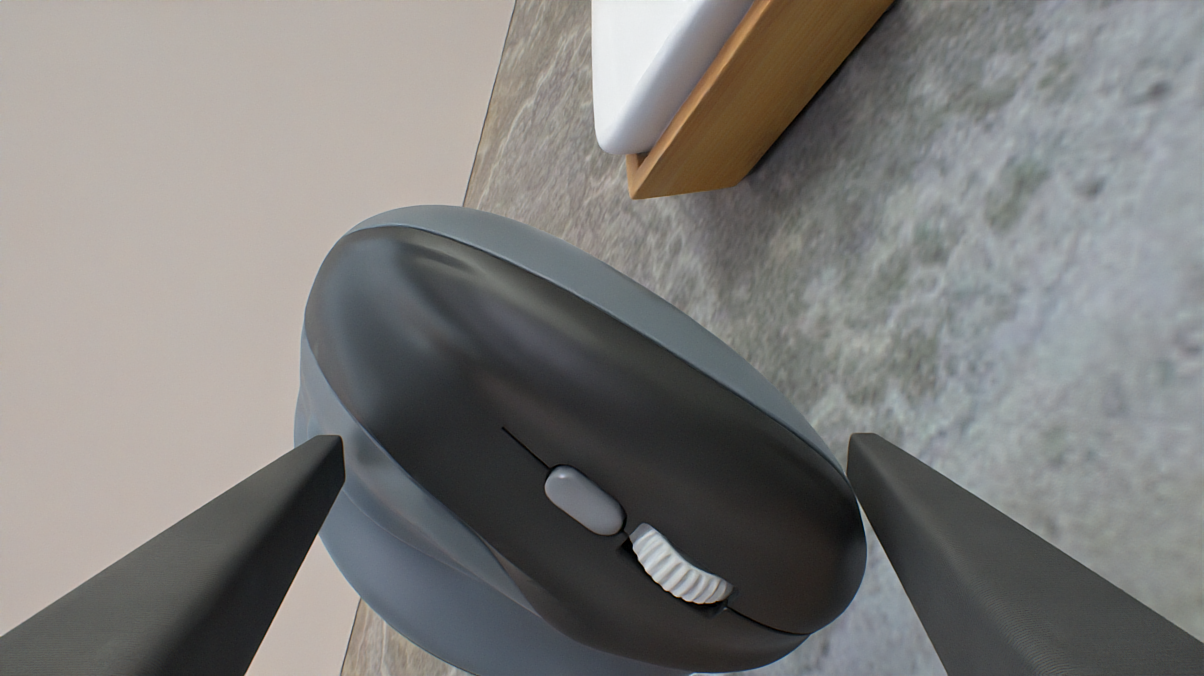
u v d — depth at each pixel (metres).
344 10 0.622
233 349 0.590
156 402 0.572
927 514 0.117
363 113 0.625
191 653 0.092
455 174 0.649
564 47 0.522
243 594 0.105
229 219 0.591
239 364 0.591
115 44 0.567
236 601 0.103
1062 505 0.160
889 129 0.232
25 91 0.548
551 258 0.124
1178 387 0.147
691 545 0.124
